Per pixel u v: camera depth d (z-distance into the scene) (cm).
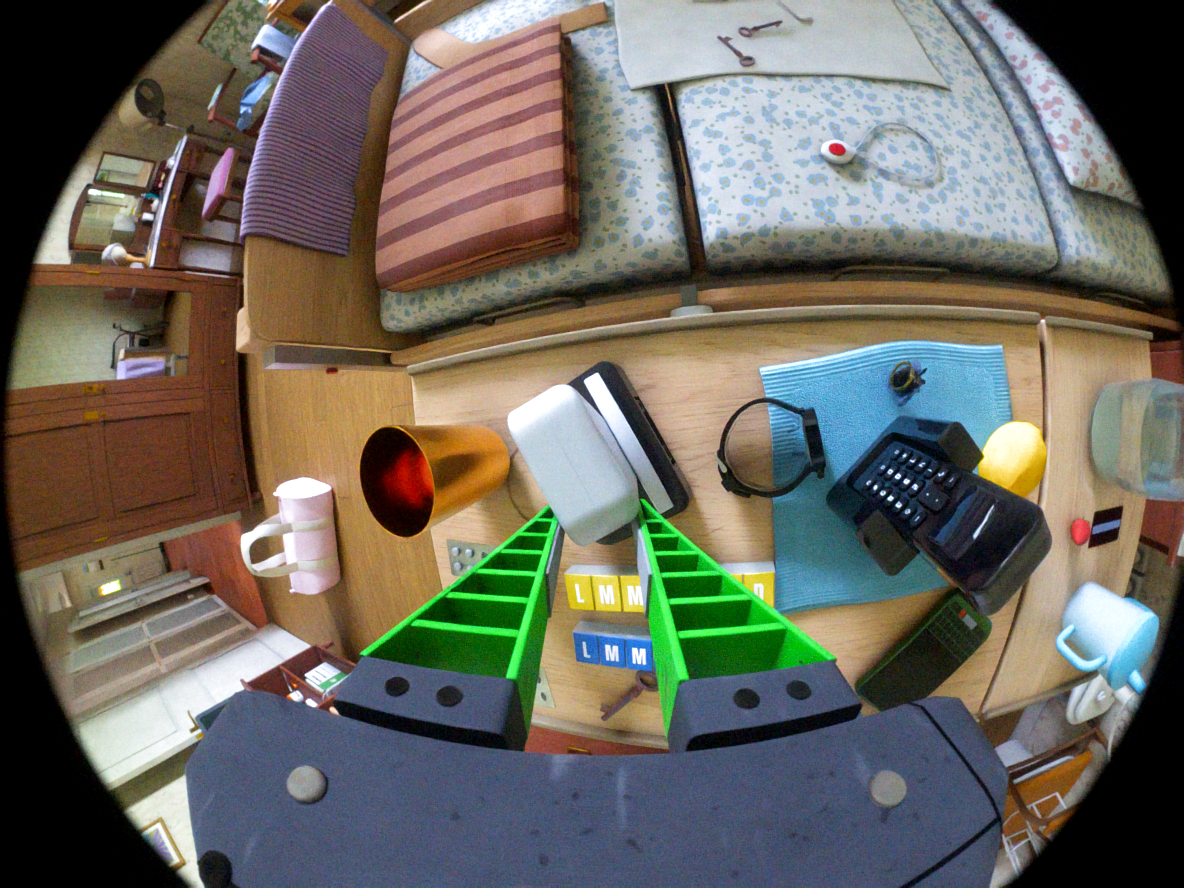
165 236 109.9
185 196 132.0
